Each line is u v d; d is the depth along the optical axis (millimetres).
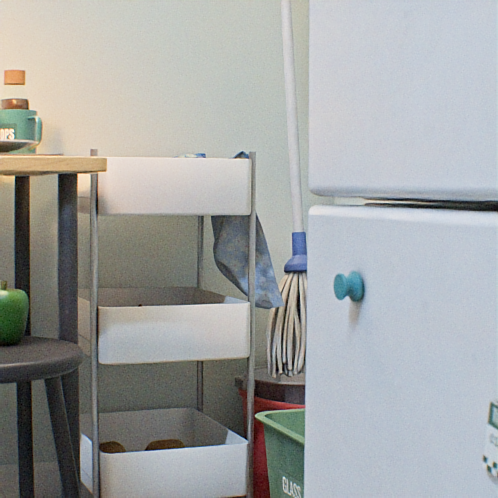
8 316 1593
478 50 818
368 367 998
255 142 2424
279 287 2274
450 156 860
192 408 2354
